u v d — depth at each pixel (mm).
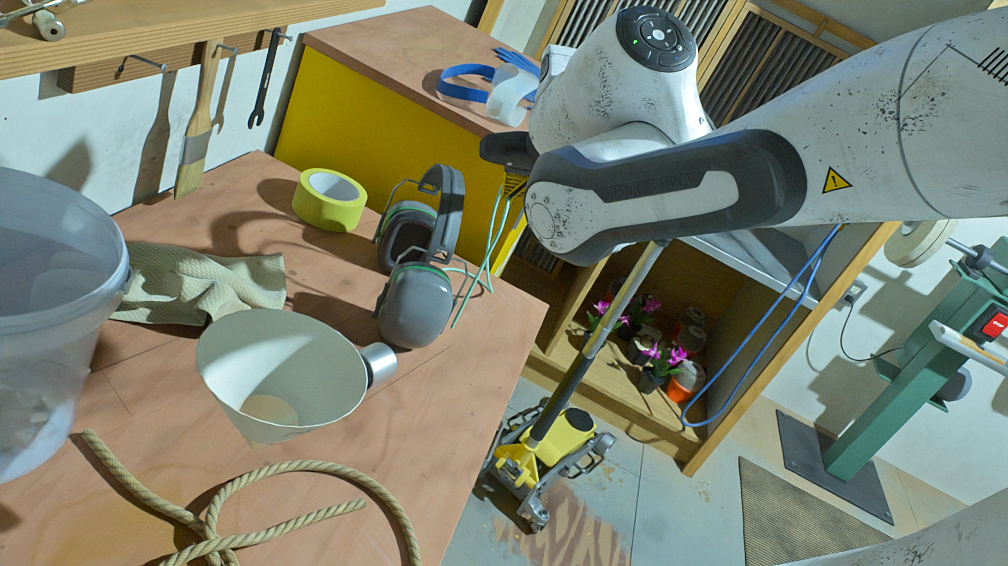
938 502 3099
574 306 2361
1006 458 3056
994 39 340
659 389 2602
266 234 998
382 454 763
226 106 1040
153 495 604
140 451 645
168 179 992
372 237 1111
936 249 2324
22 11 397
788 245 2461
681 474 2486
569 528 2056
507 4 2155
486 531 1919
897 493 3012
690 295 3061
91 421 648
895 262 2448
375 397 828
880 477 3060
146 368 723
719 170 439
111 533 575
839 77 407
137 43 474
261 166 1143
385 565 657
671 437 2508
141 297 749
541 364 2511
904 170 380
